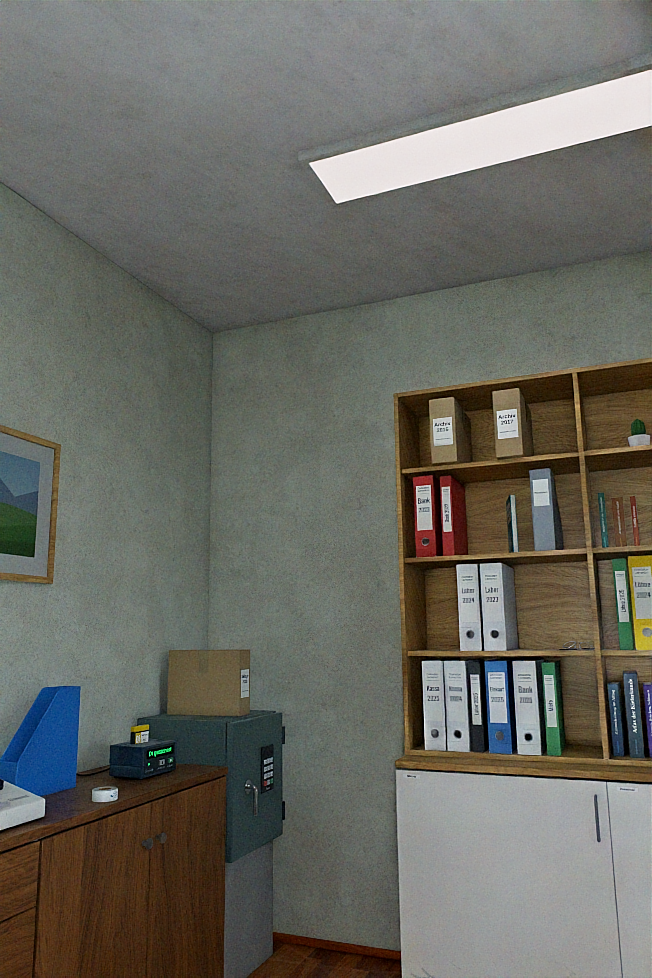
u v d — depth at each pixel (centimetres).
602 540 269.7
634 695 254.3
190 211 273.3
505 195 265.7
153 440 325.0
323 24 190.6
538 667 272.1
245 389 368.6
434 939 247.9
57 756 228.8
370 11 186.9
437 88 213.4
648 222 284.3
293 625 336.7
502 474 299.6
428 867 252.6
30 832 181.3
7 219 255.7
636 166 250.1
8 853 174.8
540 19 189.9
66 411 275.0
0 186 254.0
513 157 239.6
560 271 317.6
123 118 224.1
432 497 289.7
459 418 296.2
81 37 193.8
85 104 218.1
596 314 308.6
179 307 352.3
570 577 293.3
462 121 222.2
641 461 279.9
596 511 293.9
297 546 342.7
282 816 308.1
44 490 259.8
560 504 299.6
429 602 313.2
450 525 286.3
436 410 291.0
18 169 247.8
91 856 200.5
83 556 276.9
